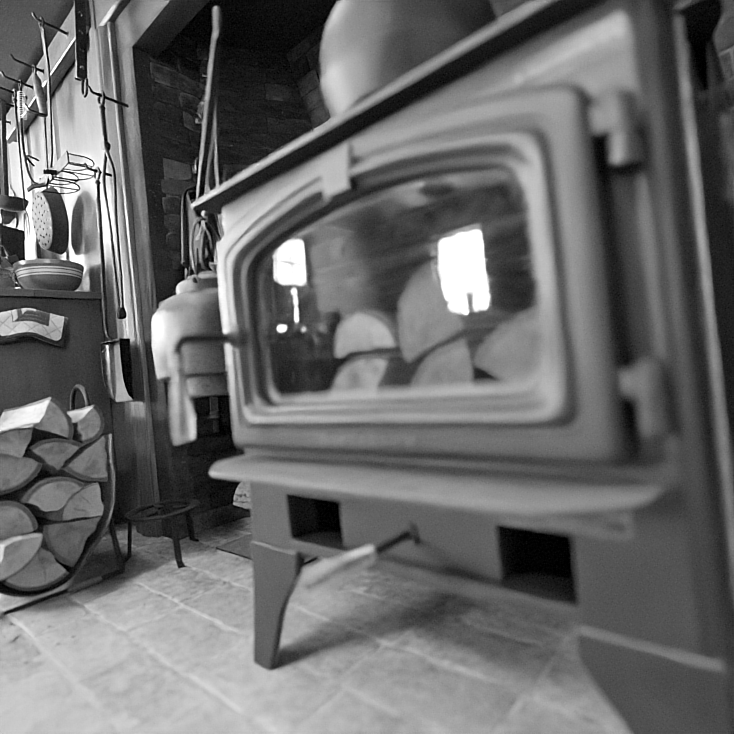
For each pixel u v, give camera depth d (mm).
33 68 1660
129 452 1442
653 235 356
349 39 542
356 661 695
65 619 920
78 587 1048
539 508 329
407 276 759
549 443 376
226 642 782
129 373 1327
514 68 416
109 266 1517
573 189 354
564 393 363
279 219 572
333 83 577
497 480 414
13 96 1793
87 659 774
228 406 1479
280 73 1583
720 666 345
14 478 971
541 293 382
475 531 488
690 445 351
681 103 390
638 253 363
